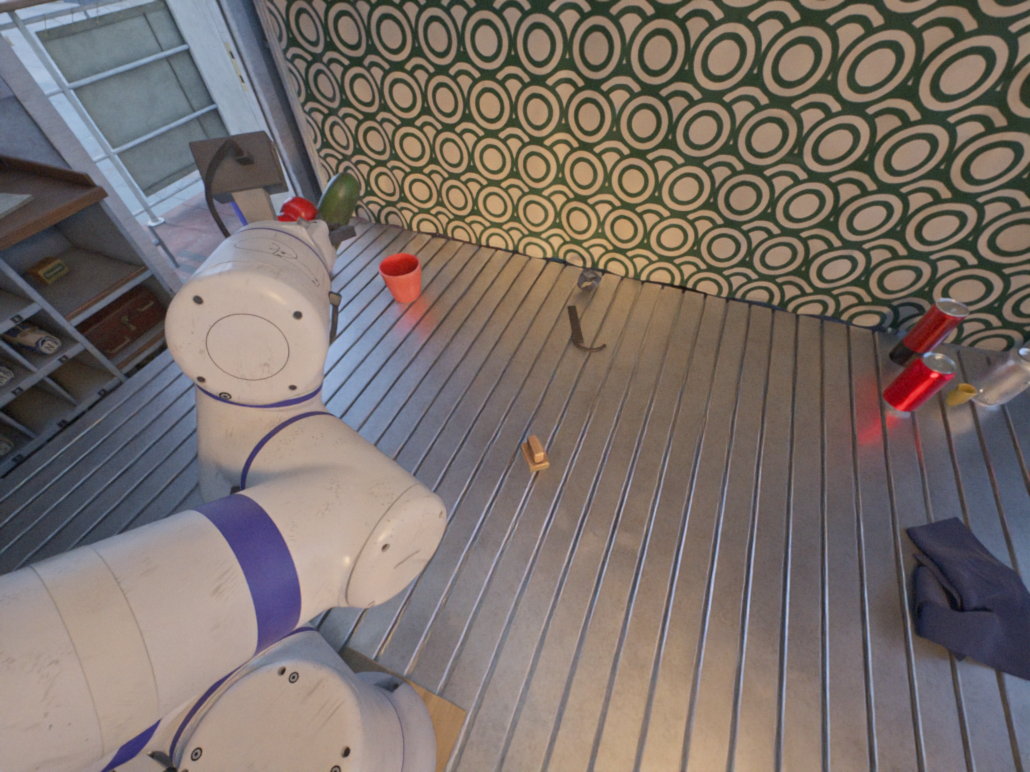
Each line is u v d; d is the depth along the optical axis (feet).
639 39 2.856
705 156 3.171
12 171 4.217
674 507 2.669
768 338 3.531
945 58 2.378
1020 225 2.775
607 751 1.967
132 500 2.842
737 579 2.398
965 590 2.219
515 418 3.131
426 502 1.073
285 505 0.919
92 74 8.184
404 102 3.777
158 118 9.331
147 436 3.158
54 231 4.713
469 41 3.238
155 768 2.000
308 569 0.887
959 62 2.364
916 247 3.049
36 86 4.299
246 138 1.320
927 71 2.446
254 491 0.944
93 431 3.205
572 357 3.482
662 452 2.912
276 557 0.846
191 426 3.199
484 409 3.196
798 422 3.018
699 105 2.959
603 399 3.208
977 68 2.364
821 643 2.230
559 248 4.251
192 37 6.469
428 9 3.211
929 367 2.760
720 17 2.612
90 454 3.080
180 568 0.742
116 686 0.639
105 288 4.381
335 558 0.937
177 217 9.881
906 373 2.893
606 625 2.282
